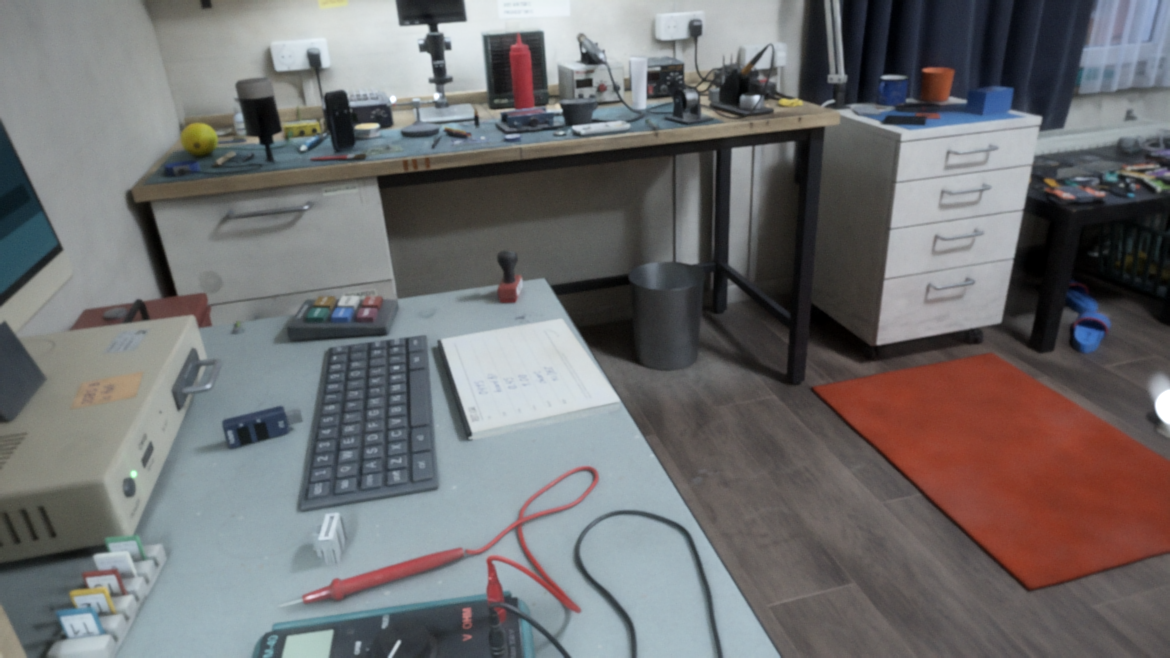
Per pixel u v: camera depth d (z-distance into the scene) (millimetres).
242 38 2121
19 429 630
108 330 799
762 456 1994
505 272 974
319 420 735
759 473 1931
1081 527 1693
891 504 1801
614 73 2170
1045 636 1445
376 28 2197
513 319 930
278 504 631
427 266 2514
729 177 2566
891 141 2106
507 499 622
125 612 516
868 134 2200
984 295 2359
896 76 2419
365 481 639
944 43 2551
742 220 2745
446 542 580
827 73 2484
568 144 1798
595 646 486
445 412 746
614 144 1827
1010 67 2677
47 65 1330
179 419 731
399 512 614
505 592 483
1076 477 1847
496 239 2538
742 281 2538
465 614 470
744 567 1642
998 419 2082
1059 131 2861
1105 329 2466
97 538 580
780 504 1820
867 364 2396
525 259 2592
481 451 684
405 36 2224
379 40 2211
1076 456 1920
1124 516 1717
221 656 493
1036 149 2766
